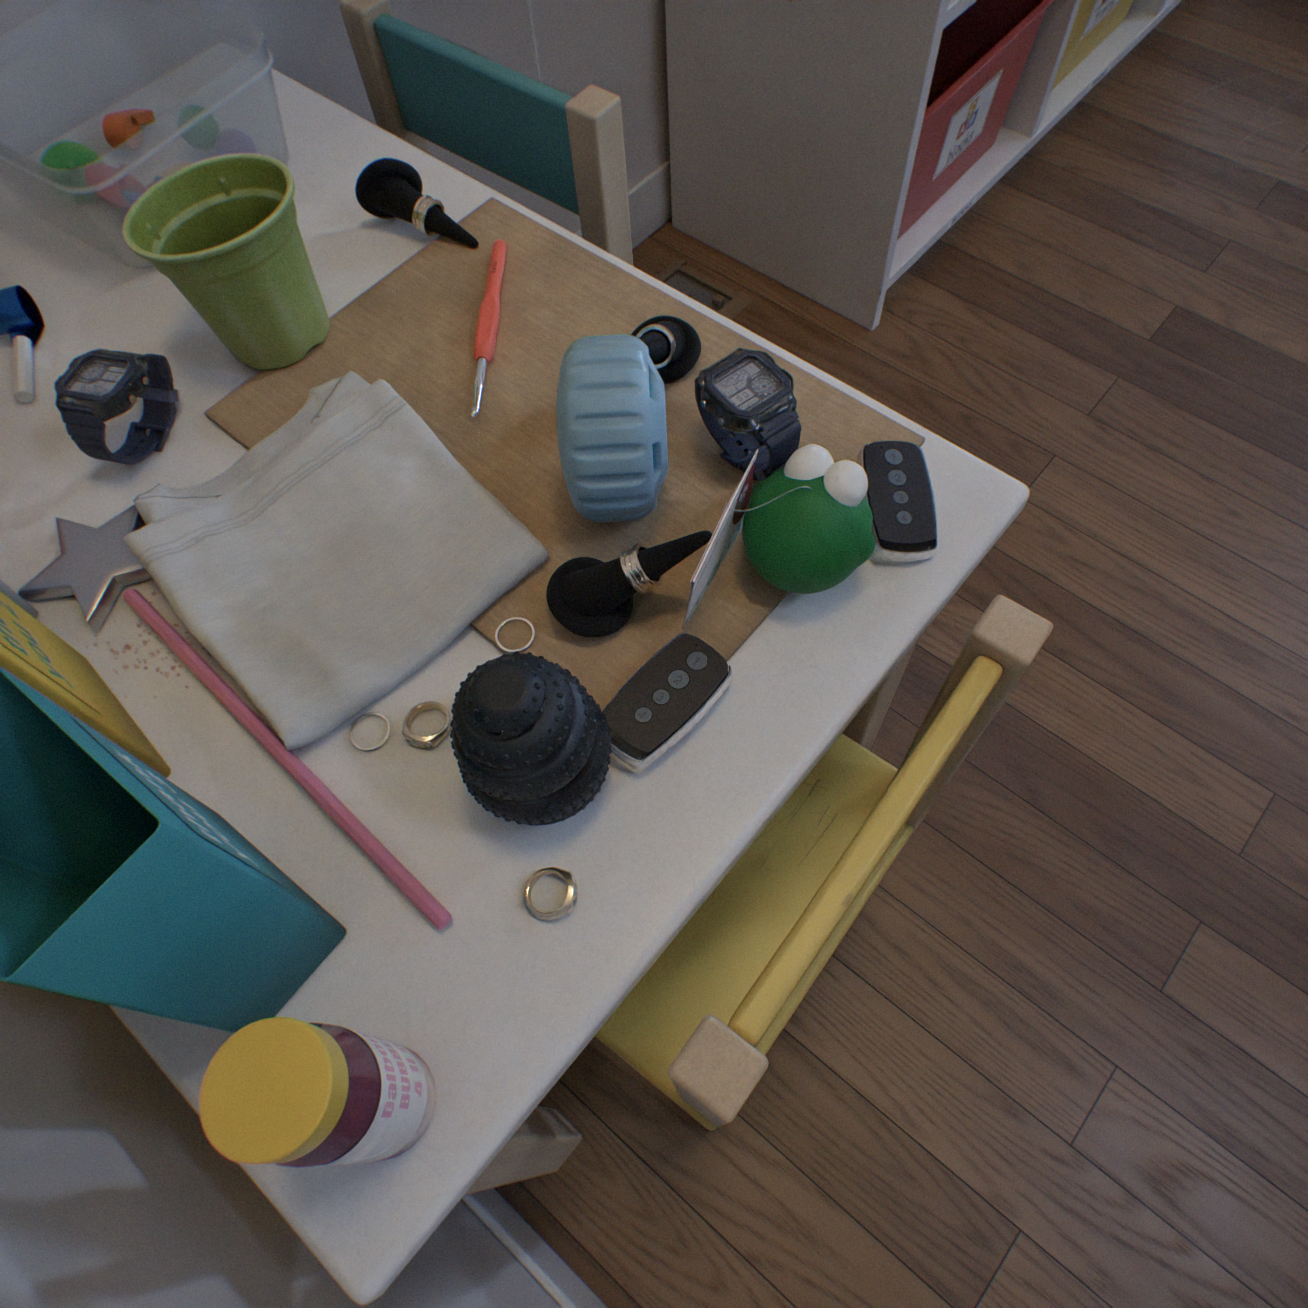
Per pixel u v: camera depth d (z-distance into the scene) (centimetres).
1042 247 127.7
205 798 41.6
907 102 95.2
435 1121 35.1
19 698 29.5
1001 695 43.7
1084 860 88.5
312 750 42.4
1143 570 103.0
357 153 63.0
